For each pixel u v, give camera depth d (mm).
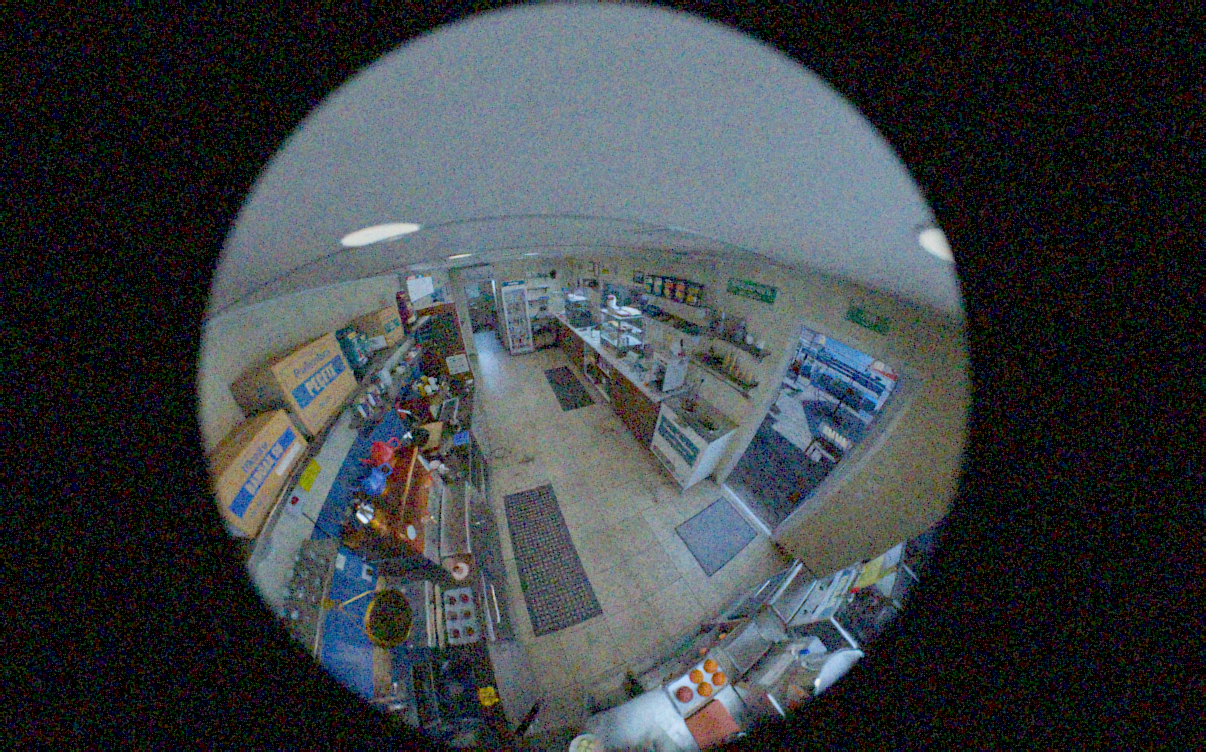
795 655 263
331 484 668
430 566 863
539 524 1978
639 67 55
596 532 1911
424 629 539
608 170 233
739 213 335
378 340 1145
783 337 1349
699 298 1945
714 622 893
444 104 70
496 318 6468
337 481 713
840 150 58
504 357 5524
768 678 266
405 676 333
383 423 1331
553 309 5950
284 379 355
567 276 5607
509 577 1489
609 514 2081
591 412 3577
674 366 2269
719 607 1151
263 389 302
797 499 1866
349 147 67
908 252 121
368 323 1062
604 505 2177
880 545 564
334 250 302
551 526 1956
